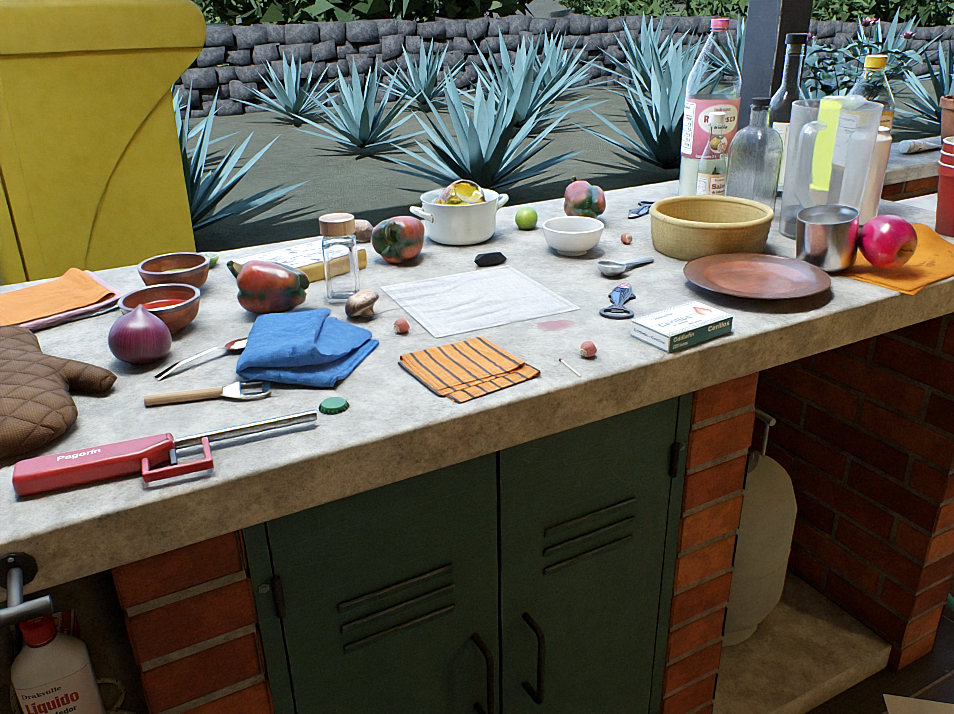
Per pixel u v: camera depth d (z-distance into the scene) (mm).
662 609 1169
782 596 1764
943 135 2284
